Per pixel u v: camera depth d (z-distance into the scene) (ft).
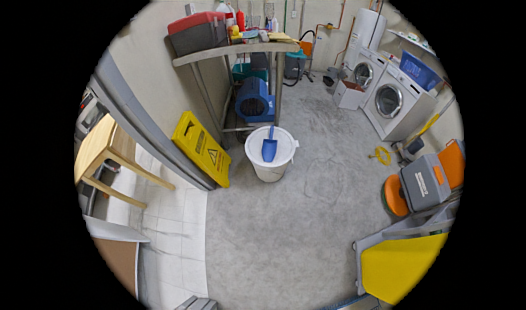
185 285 1.843
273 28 2.046
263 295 1.918
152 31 0.741
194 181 2.541
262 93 3.703
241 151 3.931
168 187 2.998
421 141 2.962
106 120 1.494
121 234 1.562
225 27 1.689
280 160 2.383
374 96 4.231
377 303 1.026
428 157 1.694
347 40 5.106
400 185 2.836
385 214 2.794
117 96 0.629
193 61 1.435
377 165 3.679
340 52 5.477
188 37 1.121
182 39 1.115
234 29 1.200
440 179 1.328
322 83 6.345
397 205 2.558
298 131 4.363
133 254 1.565
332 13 3.791
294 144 2.551
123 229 1.902
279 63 1.805
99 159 1.115
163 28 0.896
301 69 5.670
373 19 2.615
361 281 1.576
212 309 1.402
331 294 1.815
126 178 3.268
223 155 3.244
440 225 0.708
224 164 3.240
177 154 1.758
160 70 1.177
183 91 1.868
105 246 0.871
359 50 4.397
